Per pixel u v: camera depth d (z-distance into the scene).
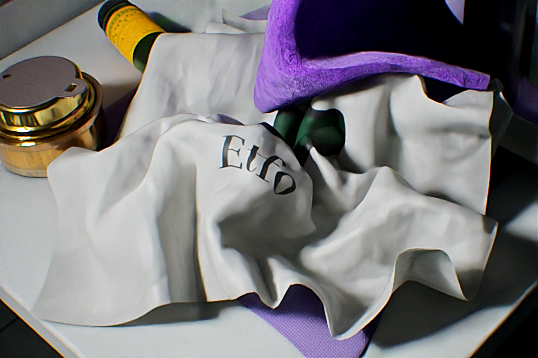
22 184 0.598
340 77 0.502
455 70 0.506
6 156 0.594
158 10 0.742
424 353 0.483
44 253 0.551
